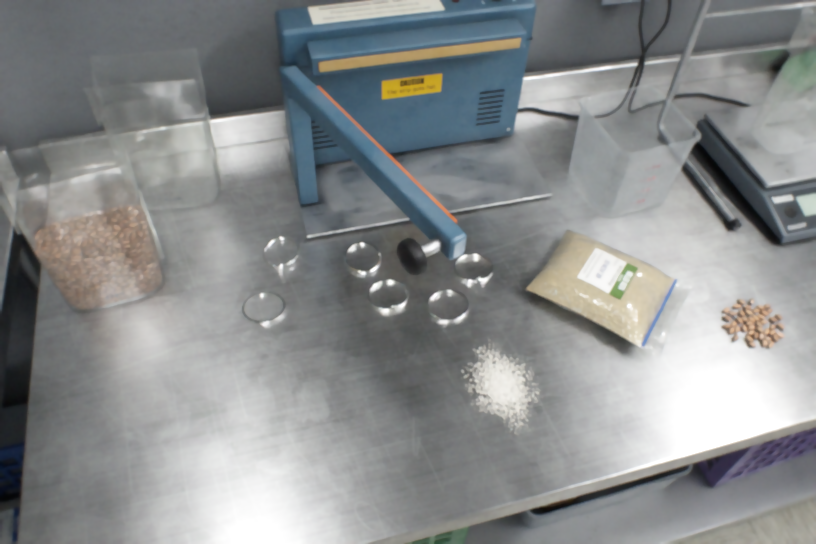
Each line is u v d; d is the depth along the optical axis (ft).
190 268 3.346
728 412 2.932
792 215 3.595
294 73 3.011
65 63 3.429
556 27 4.098
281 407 2.873
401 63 3.263
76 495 2.589
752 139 3.868
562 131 4.155
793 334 3.218
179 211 3.596
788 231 3.558
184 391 2.904
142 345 3.046
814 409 2.954
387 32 3.271
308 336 3.112
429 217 2.464
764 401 2.973
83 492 2.598
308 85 2.956
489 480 2.698
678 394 2.983
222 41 3.583
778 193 3.654
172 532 2.516
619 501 4.791
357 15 3.249
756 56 4.553
